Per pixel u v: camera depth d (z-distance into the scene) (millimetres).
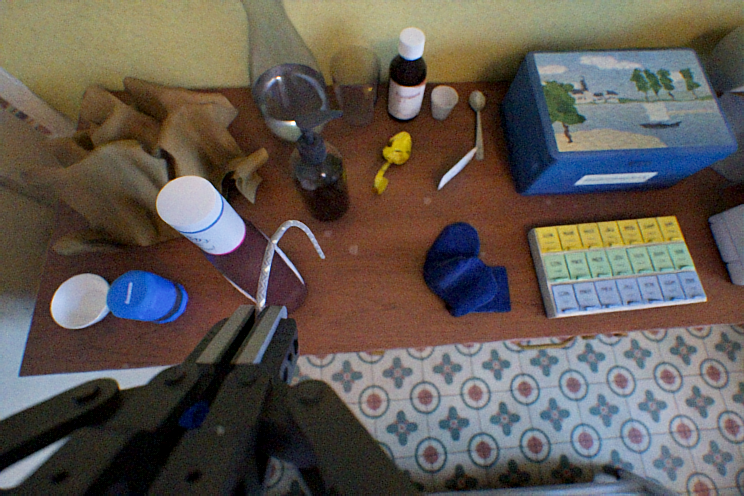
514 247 474
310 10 435
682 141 414
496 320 442
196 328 424
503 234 479
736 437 1230
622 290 435
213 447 62
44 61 478
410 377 1246
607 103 427
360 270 455
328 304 440
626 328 446
